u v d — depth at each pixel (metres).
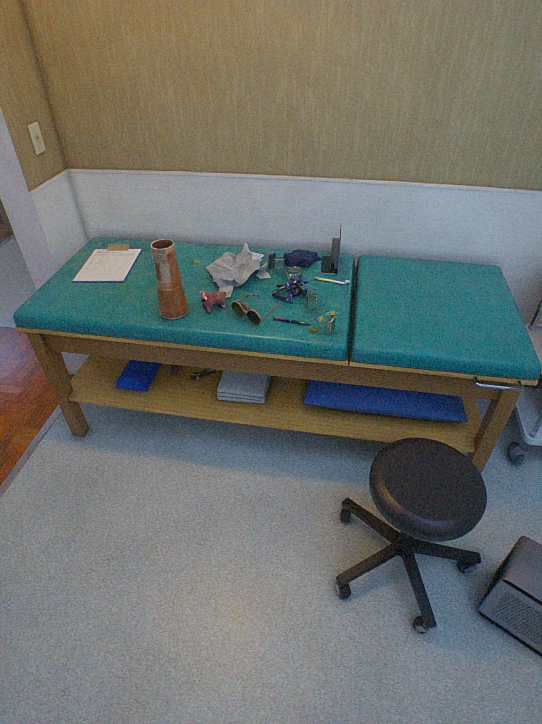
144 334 1.618
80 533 1.763
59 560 1.678
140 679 1.379
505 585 1.335
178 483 1.937
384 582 1.601
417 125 1.657
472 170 1.721
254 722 1.291
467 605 1.531
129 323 1.618
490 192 1.753
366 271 1.868
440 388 1.569
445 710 1.300
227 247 2.054
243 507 1.845
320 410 1.898
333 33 1.518
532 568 1.339
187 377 2.068
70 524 1.793
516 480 1.914
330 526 1.773
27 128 1.738
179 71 1.681
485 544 1.699
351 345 1.582
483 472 1.950
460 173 1.737
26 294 3.137
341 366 1.586
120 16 1.592
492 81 1.521
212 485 1.928
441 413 1.775
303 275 1.849
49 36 1.672
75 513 1.830
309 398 1.859
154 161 1.928
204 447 2.085
